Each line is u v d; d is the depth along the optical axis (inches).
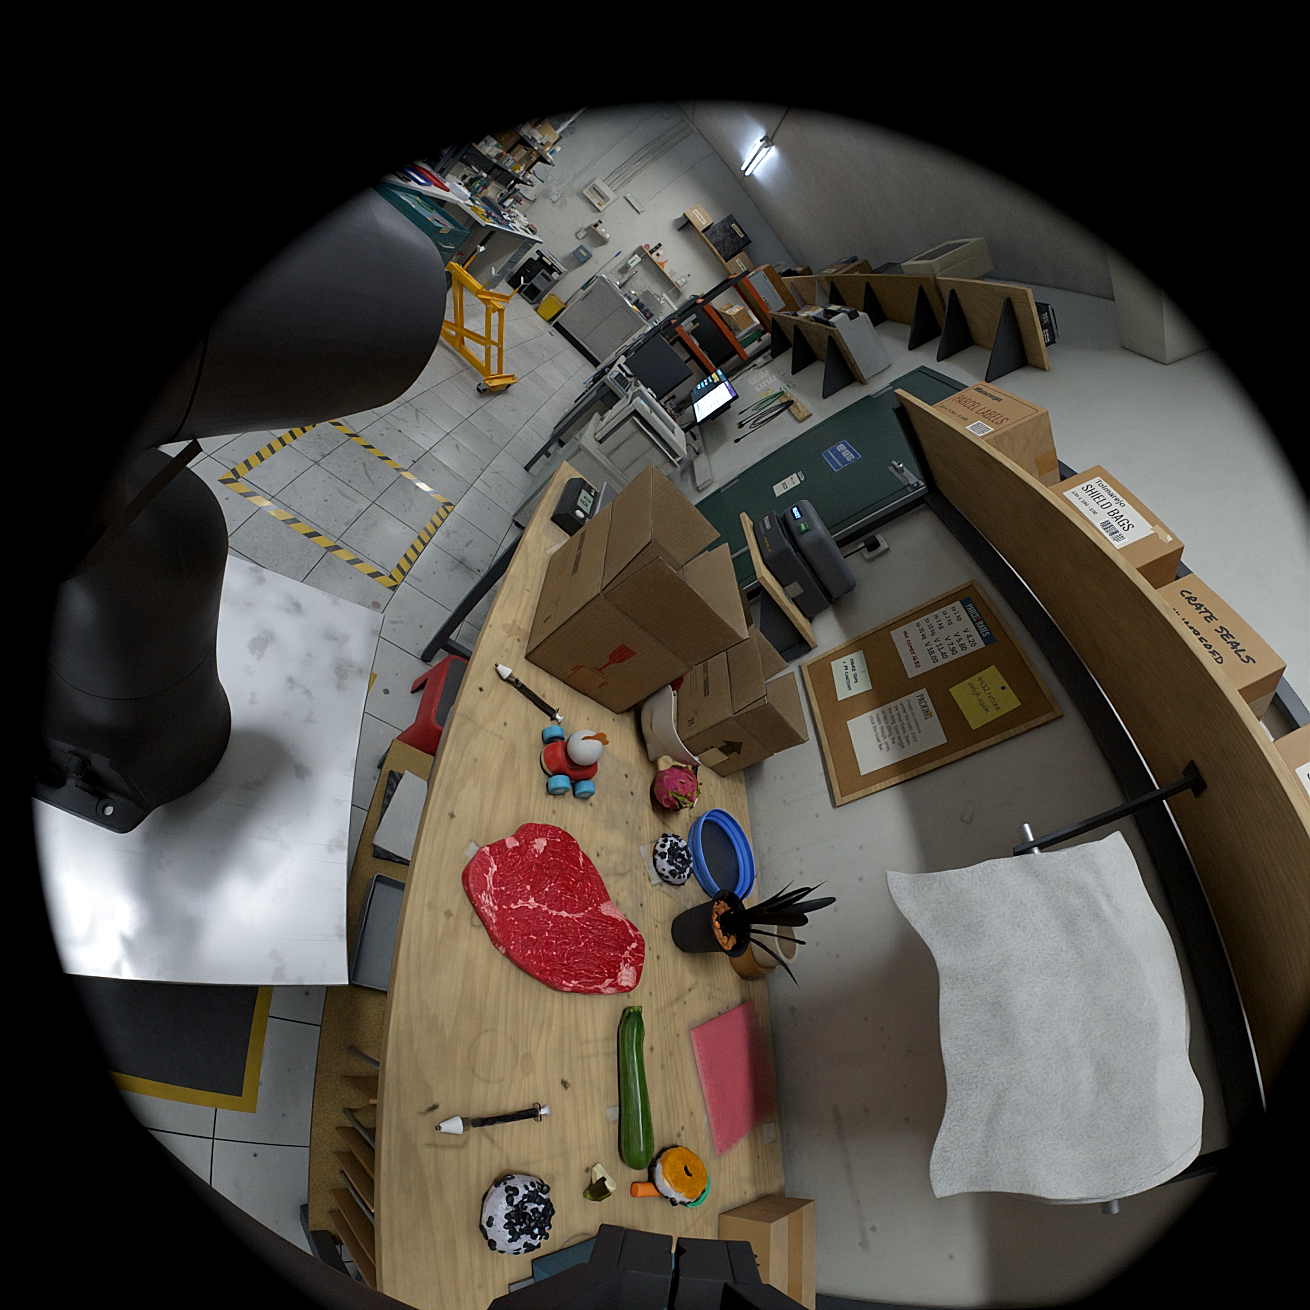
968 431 24.24
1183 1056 9.46
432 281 4.12
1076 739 24.78
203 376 2.29
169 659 5.36
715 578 29.04
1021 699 28.19
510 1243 9.92
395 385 5.20
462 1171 11.12
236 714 10.56
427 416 68.79
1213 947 13.93
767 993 31.51
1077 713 25.25
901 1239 17.83
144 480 3.39
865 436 53.78
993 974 13.61
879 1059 25.00
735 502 67.97
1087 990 11.94
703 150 94.34
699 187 109.95
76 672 3.79
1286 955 8.42
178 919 7.42
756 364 98.67
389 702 48.83
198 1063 19.32
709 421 98.58
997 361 39.24
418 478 62.99
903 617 37.89
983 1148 10.94
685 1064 22.16
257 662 11.55
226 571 10.88
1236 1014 11.71
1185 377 22.91
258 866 9.98
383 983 32.15
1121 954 11.73
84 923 5.09
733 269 140.59
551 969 17.79
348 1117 22.79
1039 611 28.10
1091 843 14.49
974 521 33.88
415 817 39.98
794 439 65.99
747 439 78.00
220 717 9.25
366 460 53.99
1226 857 12.69
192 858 8.29
